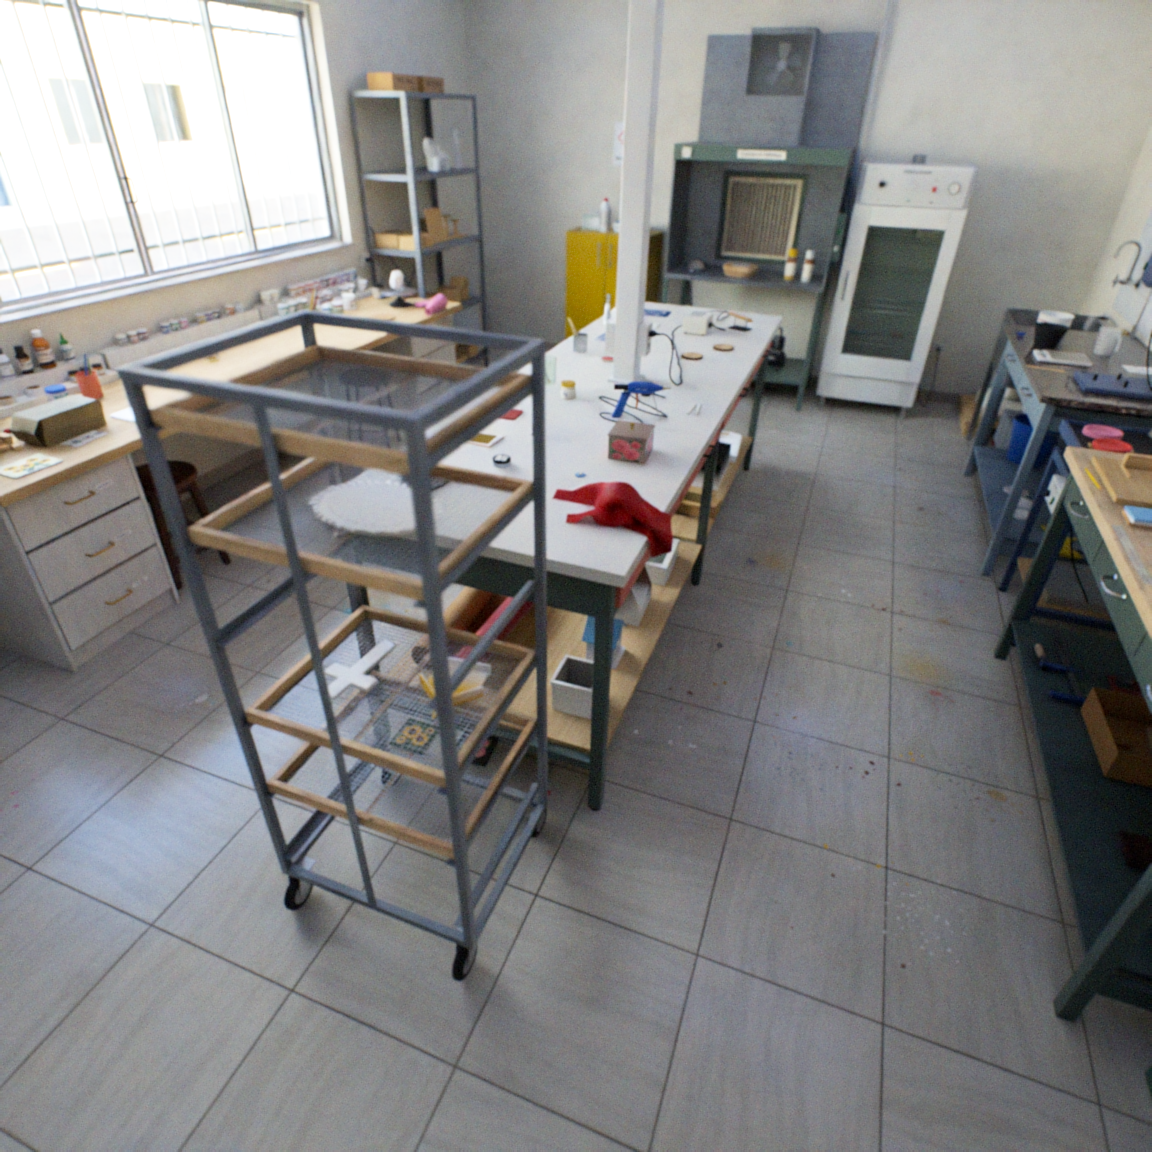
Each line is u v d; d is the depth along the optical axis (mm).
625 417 2558
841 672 2786
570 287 5658
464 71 5489
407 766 1455
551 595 1842
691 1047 1656
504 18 5242
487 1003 1728
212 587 3191
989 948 1868
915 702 2650
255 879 1993
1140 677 1693
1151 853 1861
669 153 5292
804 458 4524
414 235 4688
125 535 2775
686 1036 1675
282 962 1802
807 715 2582
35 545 2460
